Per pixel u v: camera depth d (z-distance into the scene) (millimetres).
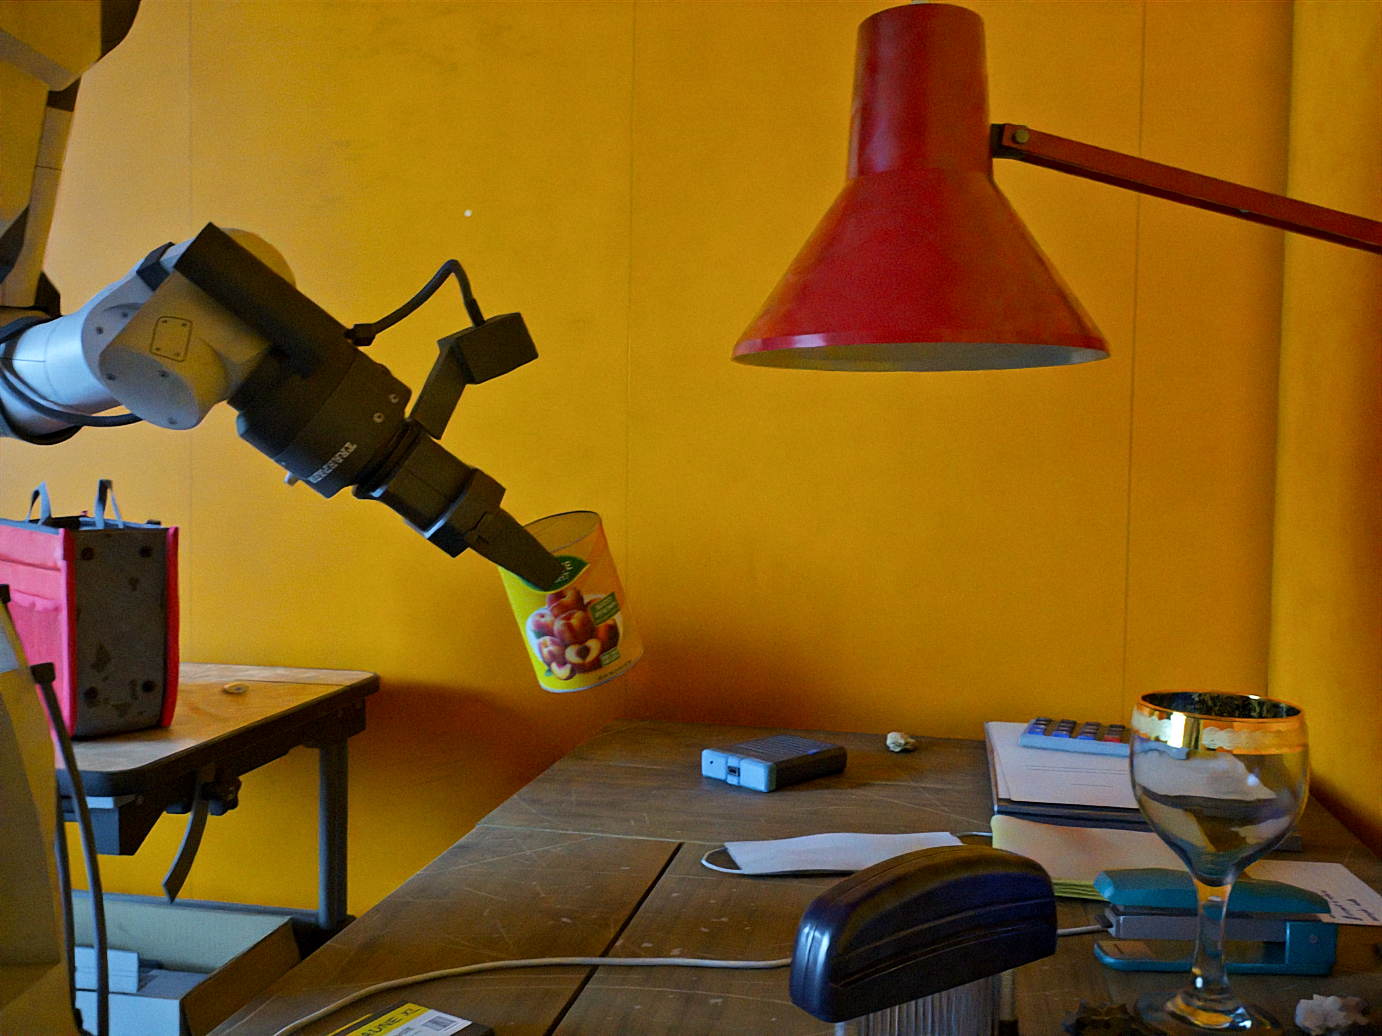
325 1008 636
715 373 1362
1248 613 1274
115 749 1023
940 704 1333
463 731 1431
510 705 1419
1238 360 1265
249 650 1475
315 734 1285
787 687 1362
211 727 1109
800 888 836
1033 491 1307
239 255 706
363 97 1421
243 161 1450
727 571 1368
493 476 1412
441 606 1429
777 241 1344
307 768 1467
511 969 698
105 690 1060
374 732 1450
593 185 1377
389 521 1436
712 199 1354
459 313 1411
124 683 1070
